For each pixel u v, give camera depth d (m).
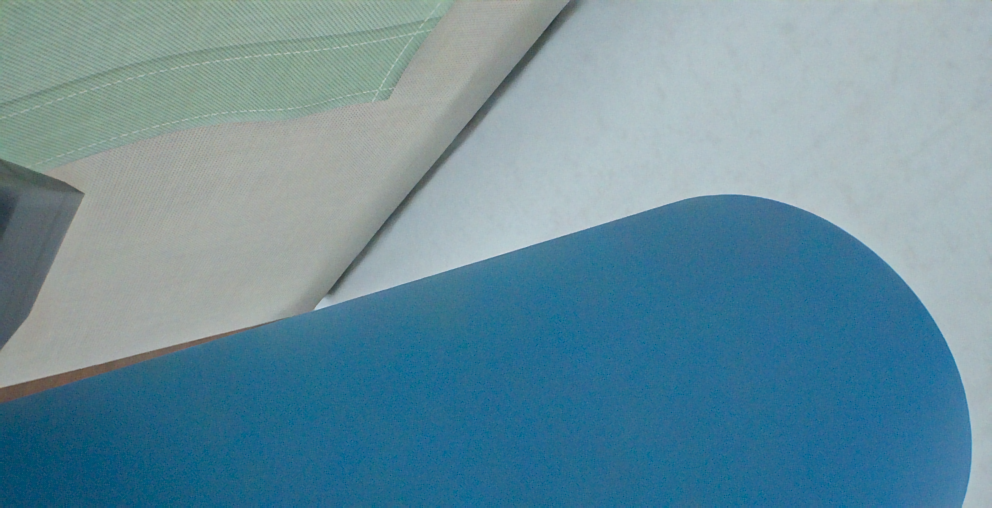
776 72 0.348
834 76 0.332
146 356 0.531
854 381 0.089
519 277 0.088
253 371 0.071
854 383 0.089
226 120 0.342
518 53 0.411
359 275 0.549
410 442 0.068
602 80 0.405
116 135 0.318
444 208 0.489
